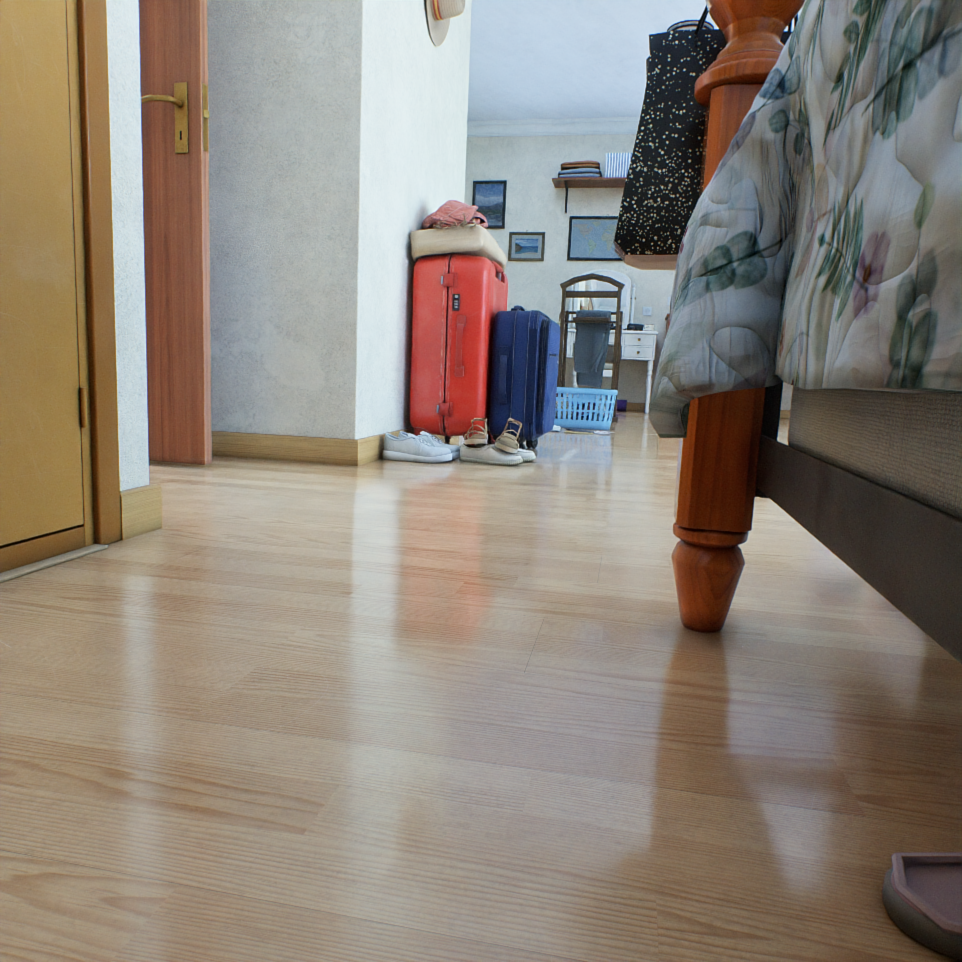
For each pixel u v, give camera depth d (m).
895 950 0.427
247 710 0.689
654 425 0.827
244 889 0.455
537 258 7.434
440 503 1.807
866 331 0.355
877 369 0.335
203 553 1.244
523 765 0.612
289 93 2.327
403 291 2.824
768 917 0.449
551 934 0.428
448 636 0.903
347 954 0.408
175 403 2.243
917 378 0.296
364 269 2.407
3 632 0.855
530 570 1.223
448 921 0.435
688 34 0.968
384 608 0.998
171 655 0.809
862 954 0.423
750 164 0.719
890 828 0.546
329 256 2.370
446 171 3.312
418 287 2.824
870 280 0.358
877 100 0.399
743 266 0.720
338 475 2.200
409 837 0.512
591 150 7.211
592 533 1.534
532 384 2.845
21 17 1.037
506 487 2.105
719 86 0.855
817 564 1.348
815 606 1.090
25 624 0.884
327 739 0.641
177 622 0.912
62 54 1.113
